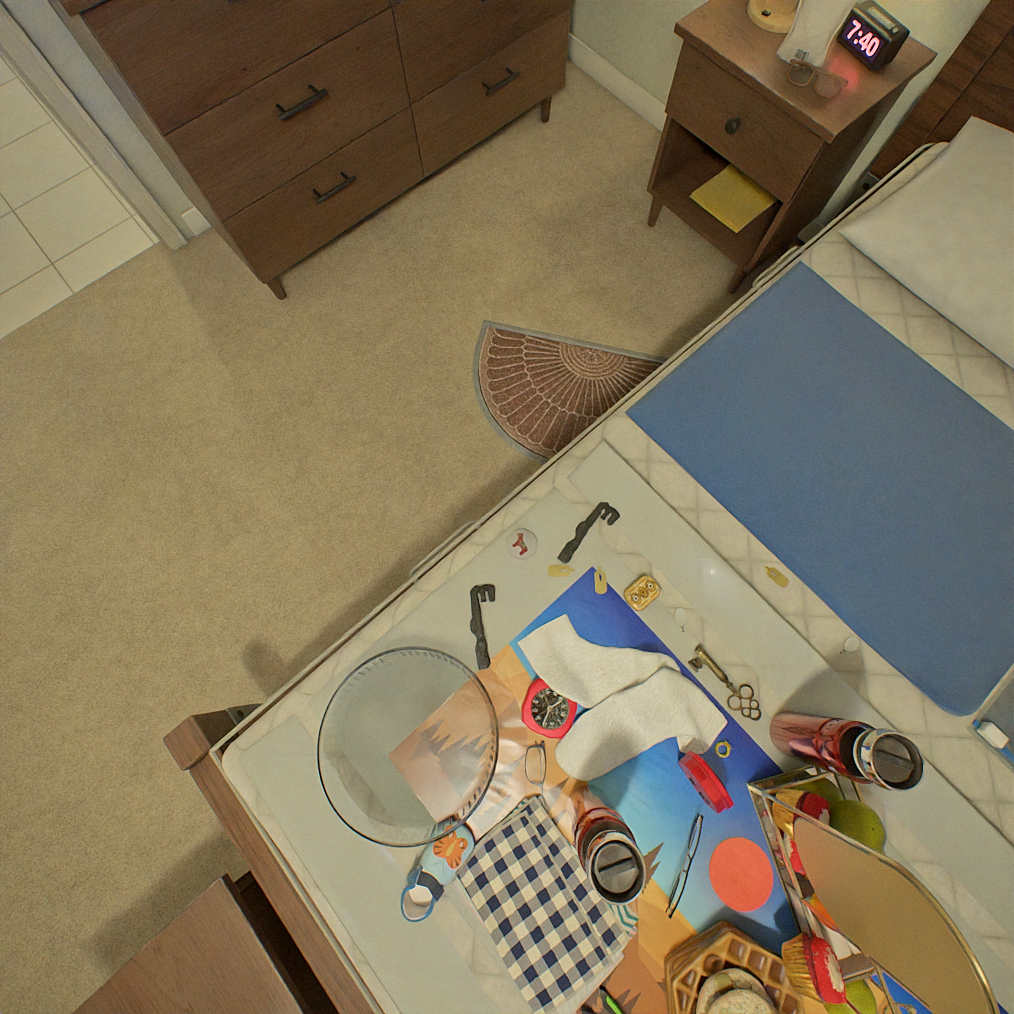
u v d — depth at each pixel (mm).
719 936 714
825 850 615
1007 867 784
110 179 1546
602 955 741
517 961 737
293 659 1373
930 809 807
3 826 1256
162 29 997
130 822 1260
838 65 1185
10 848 1242
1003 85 1130
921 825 800
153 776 1289
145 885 1221
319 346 1654
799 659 871
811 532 931
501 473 1529
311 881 777
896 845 792
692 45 1232
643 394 1026
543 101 1865
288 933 867
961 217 987
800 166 1241
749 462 970
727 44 1204
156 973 788
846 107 1146
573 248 1771
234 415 1582
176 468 1530
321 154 1394
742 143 1313
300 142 1333
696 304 1706
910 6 1213
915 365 1032
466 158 1889
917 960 493
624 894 567
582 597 897
